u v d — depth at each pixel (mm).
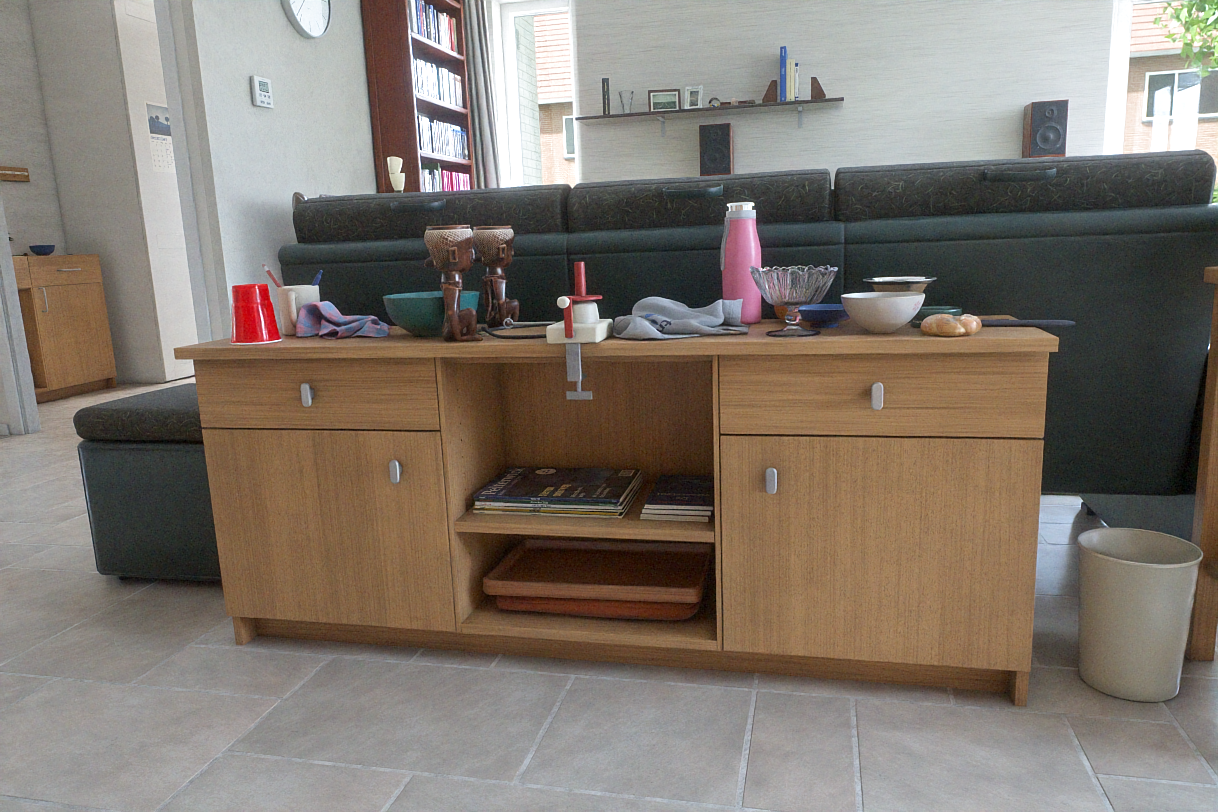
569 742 1396
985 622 1414
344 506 1646
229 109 3679
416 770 1338
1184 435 1683
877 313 1358
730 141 5250
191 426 2002
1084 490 1770
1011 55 5016
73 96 5278
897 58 5154
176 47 3509
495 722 1463
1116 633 1435
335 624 1778
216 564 2064
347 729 1459
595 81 5578
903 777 1272
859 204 1717
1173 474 1717
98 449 2077
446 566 1621
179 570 2092
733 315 1558
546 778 1305
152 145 5402
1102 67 4925
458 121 5526
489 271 1717
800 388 1408
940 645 1438
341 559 1670
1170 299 1591
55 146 5375
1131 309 1611
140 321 5483
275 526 1690
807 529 1451
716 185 1781
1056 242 1595
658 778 1294
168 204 5539
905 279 1598
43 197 5342
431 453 1582
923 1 5065
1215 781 1236
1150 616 1403
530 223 1880
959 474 1377
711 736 1396
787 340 1355
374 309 1952
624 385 1776
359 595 1677
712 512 1589
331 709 1525
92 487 2103
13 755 1422
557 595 1618
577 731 1426
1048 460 1757
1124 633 1427
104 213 5389
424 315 1570
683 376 1745
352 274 1930
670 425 1771
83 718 1528
